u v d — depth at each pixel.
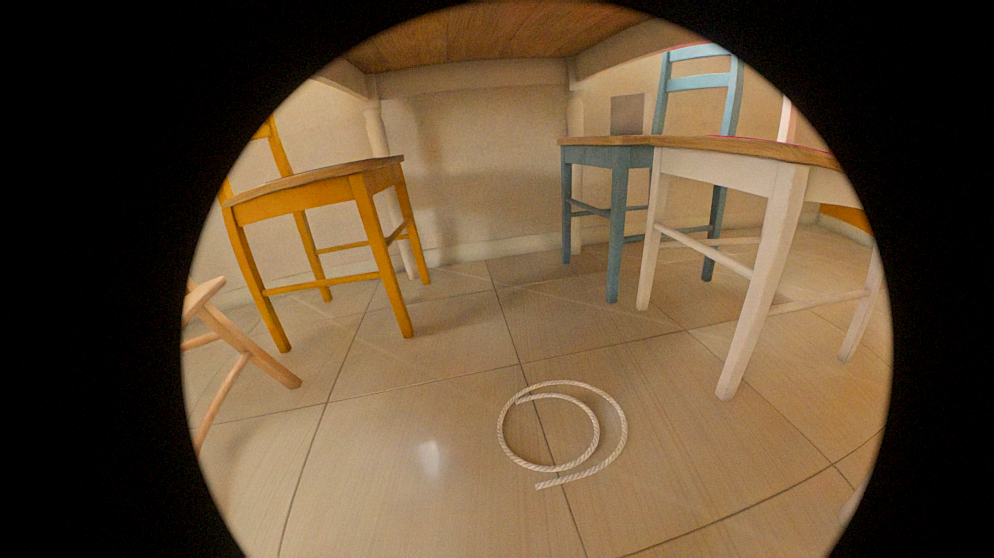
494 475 0.500
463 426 0.590
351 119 0.964
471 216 1.267
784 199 0.380
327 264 1.221
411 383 0.704
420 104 0.998
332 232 1.159
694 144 0.514
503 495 0.470
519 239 1.358
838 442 0.483
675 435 0.539
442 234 1.278
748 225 1.598
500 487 0.482
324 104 0.907
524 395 0.648
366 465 0.526
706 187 1.432
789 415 0.549
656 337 0.791
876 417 0.508
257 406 0.664
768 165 0.394
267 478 0.502
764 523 0.396
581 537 0.412
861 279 1.038
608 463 0.497
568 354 0.759
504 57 0.880
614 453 0.509
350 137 0.996
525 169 1.213
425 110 1.013
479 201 1.241
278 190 0.615
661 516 0.425
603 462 0.497
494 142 1.131
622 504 0.446
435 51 0.724
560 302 0.985
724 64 1.102
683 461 0.495
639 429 0.557
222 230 1.015
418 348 0.821
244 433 0.593
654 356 0.728
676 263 1.202
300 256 1.172
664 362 0.707
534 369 0.717
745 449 0.500
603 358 0.734
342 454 0.547
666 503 0.440
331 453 0.550
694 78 0.828
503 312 0.957
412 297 1.092
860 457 0.447
